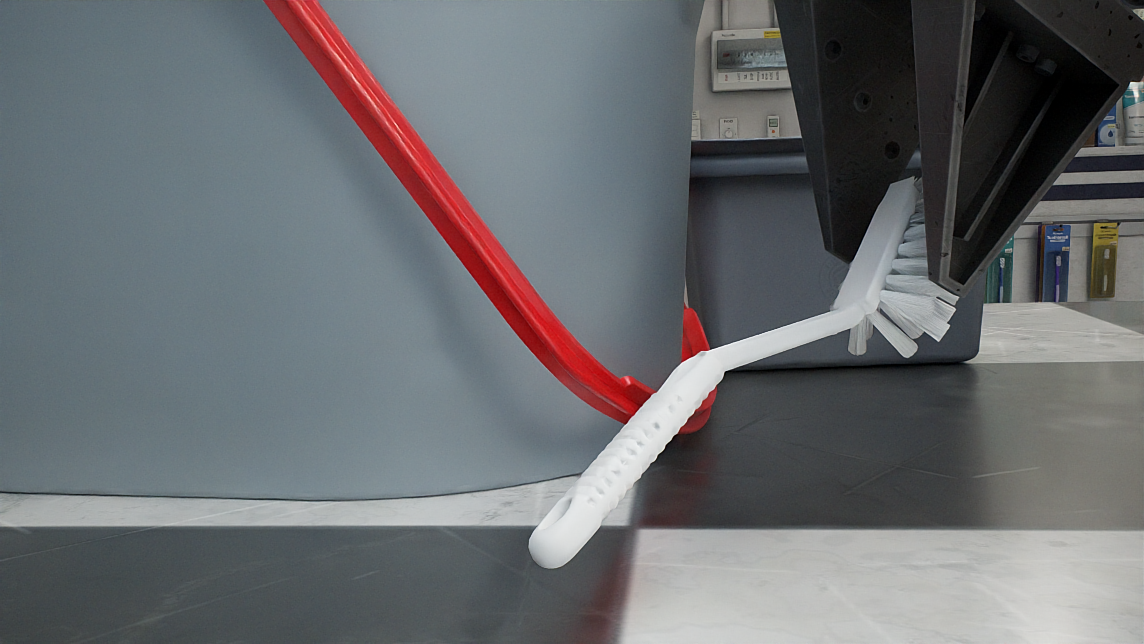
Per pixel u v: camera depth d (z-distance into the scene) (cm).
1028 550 35.5
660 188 48.1
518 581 34.1
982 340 79.2
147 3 41.4
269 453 43.5
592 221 44.8
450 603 32.5
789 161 65.6
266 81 41.0
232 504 43.7
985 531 37.5
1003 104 33.7
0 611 33.2
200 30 41.2
